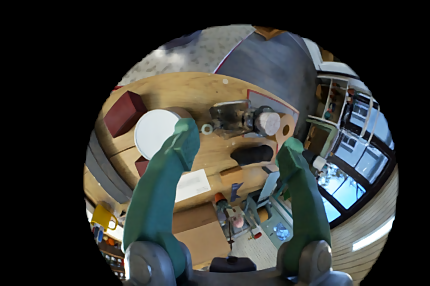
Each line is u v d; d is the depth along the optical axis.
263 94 0.165
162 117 0.056
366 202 0.667
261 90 0.156
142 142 0.056
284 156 0.067
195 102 0.122
